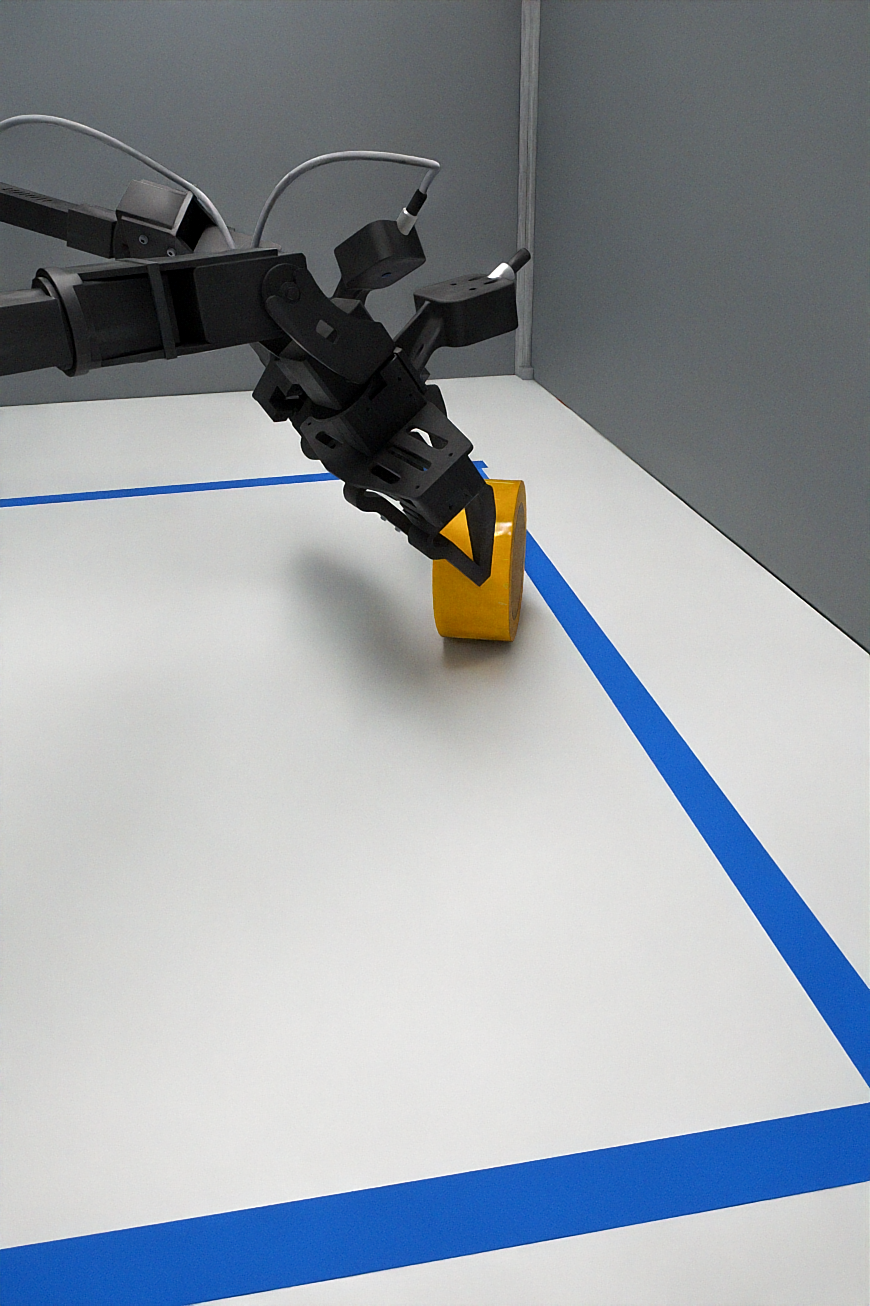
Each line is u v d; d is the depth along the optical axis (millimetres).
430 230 1275
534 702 571
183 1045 356
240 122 1173
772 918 408
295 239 1250
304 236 1250
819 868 436
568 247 1146
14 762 525
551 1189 304
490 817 474
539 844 455
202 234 667
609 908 416
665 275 874
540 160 1221
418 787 498
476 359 1372
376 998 374
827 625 654
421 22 1156
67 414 1235
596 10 974
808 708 559
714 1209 297
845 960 386
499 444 1068
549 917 412
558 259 1190
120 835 467
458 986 379
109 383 1295
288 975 386
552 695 578
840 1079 337
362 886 432
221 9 1113
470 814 477
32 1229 295
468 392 1299
